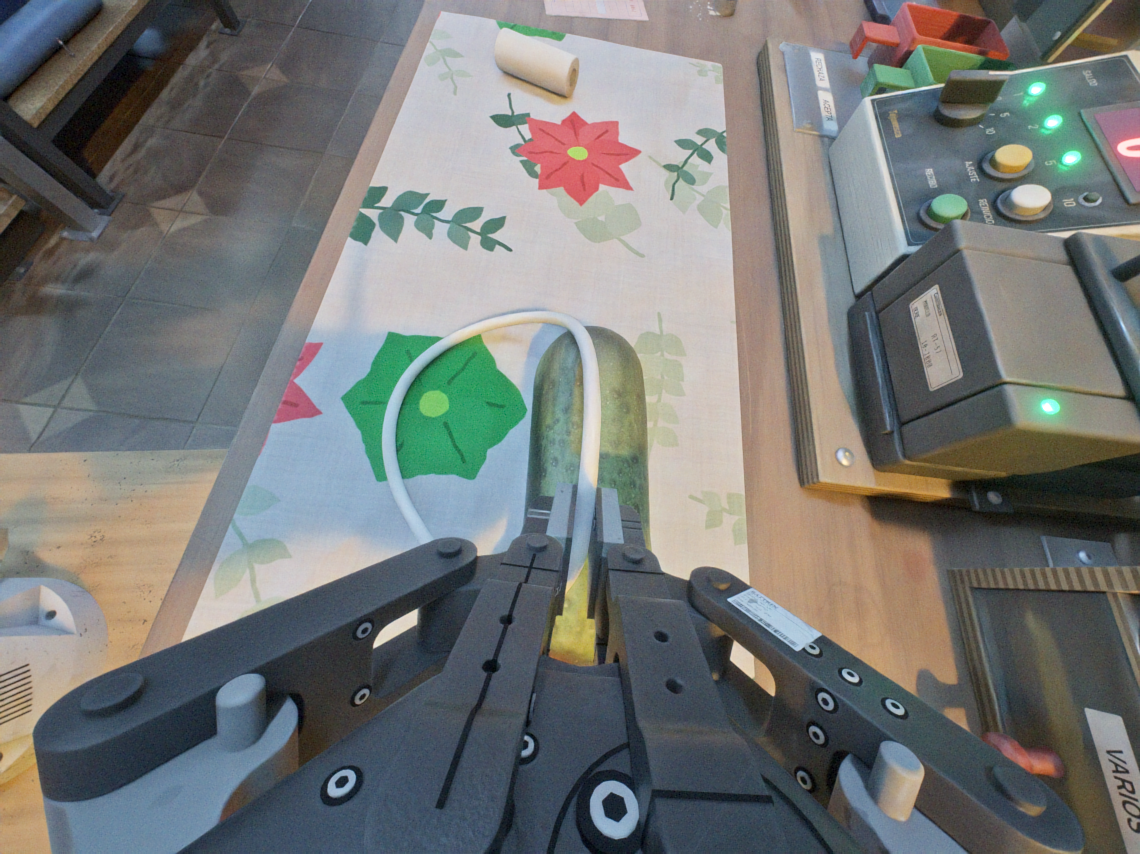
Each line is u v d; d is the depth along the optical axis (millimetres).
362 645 71
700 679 59
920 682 196
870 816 56
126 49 1122
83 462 342
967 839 54
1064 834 50
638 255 271
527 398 225
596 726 57
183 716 52
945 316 182
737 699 86
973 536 226
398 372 222
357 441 207
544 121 309
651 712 53
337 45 1476
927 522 226
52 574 312
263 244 1142
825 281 258
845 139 284
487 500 203
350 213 259
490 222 267
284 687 62
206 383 985
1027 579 181
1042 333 165
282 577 181
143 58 1352
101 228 1098
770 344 258
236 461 198
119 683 52
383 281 242
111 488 337
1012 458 178
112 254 1080
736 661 189
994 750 60
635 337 248
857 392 231
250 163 1240
